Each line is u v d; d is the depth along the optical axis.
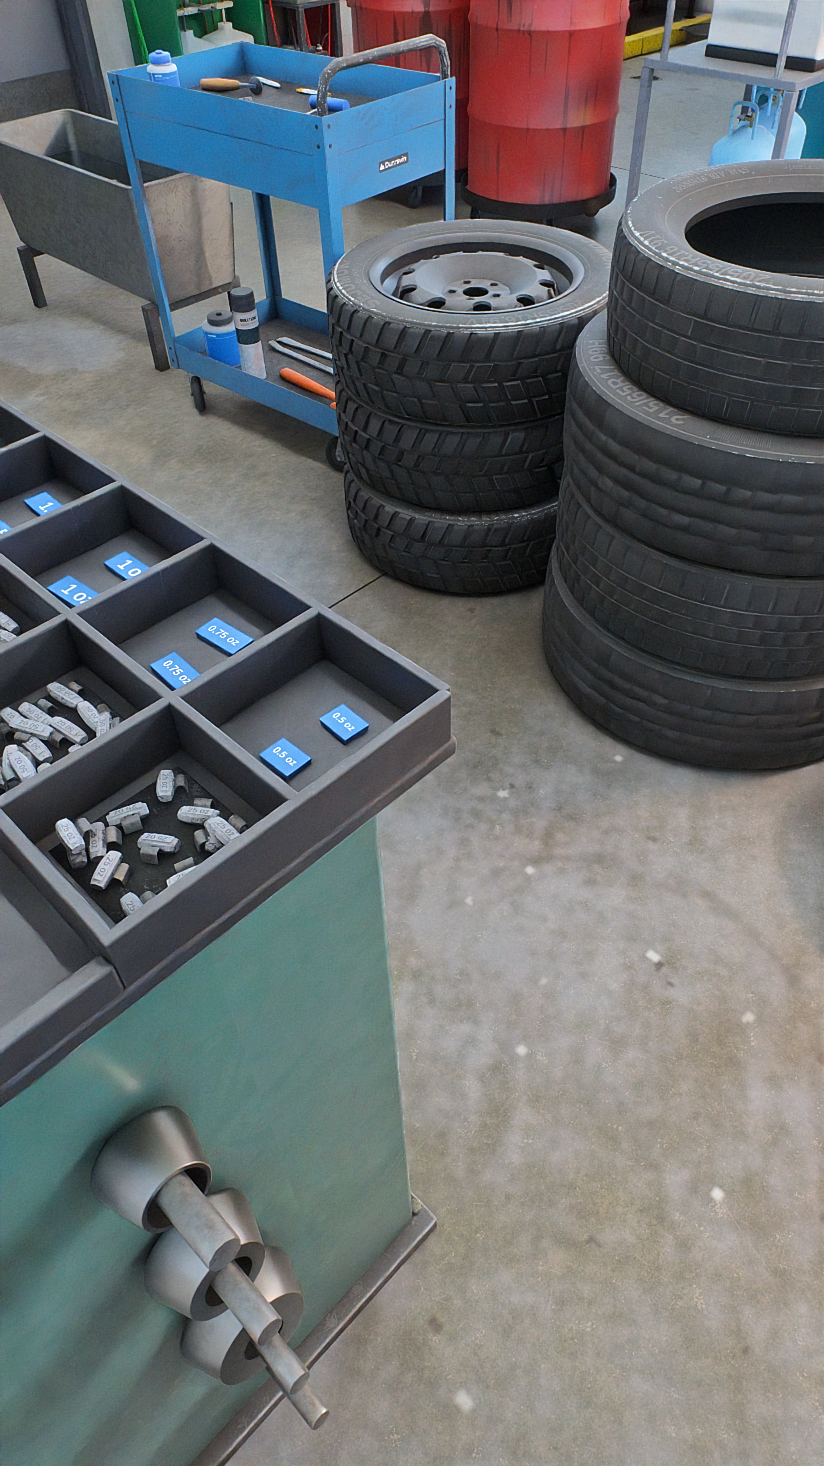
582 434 1.535
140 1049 0.548
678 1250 1.203
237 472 2.561
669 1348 1.129
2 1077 0.424
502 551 2.056
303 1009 0.676
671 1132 1.307
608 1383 1.106
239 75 2.479
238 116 2.045
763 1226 1.221
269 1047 0.667
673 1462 1.054
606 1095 1.345
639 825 1.684
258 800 0.524
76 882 0.507
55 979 0.466
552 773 1.775
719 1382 1.105
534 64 3.313
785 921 1.539
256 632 0.650
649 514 1.466
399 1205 1.119
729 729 1.673
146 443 2.683
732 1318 1.150
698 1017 1.425
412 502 2.031
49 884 0.458
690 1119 1.319
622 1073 1.367
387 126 2.041
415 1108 1.338
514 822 1.695
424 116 2.109
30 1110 0.501
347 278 1.892
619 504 1.507
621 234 1.412
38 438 0.769
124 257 2.833
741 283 1.235
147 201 2.637
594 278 1.869
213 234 2.844
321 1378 1.116
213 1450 1.046
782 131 2.829
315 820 0.507
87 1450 0.797
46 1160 0.536
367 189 2.080
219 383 2.641
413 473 1.968
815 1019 1.419
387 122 2.036
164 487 2.516
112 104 4.939
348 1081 0.807
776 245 1.691
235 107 2.036
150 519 0.709
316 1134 0.814
